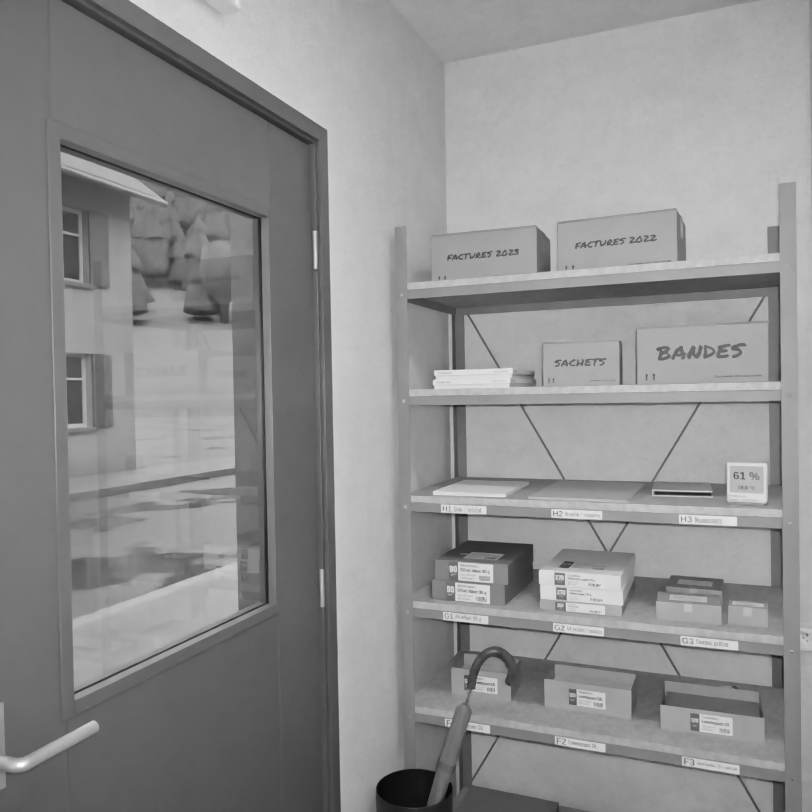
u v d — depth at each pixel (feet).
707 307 7.552
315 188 5.836
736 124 7.412
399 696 7.221
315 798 5.810
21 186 3.427
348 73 6.366
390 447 7.087
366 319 6.638
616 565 6.792
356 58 6.509
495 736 8.516
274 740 5.293
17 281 3.403
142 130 4.148
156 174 4.232
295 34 5.577
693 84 7.556
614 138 7.866
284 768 5.409
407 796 6.783
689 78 7.570
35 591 3.474
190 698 4.470
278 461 5.354
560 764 8.234
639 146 7.770
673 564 7.732
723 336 6.162
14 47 3.401
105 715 3.857
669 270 6.083
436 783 6.475
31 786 3.443
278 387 5.388
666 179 7.676
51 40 3.589
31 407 3.464
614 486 7.244
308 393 5.776
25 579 3.425
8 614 3.342
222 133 4.813
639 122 7.765
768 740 6.226
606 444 7.967
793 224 5.718
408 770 6.782
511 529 8.390
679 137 7.618
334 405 6.076
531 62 8.186
